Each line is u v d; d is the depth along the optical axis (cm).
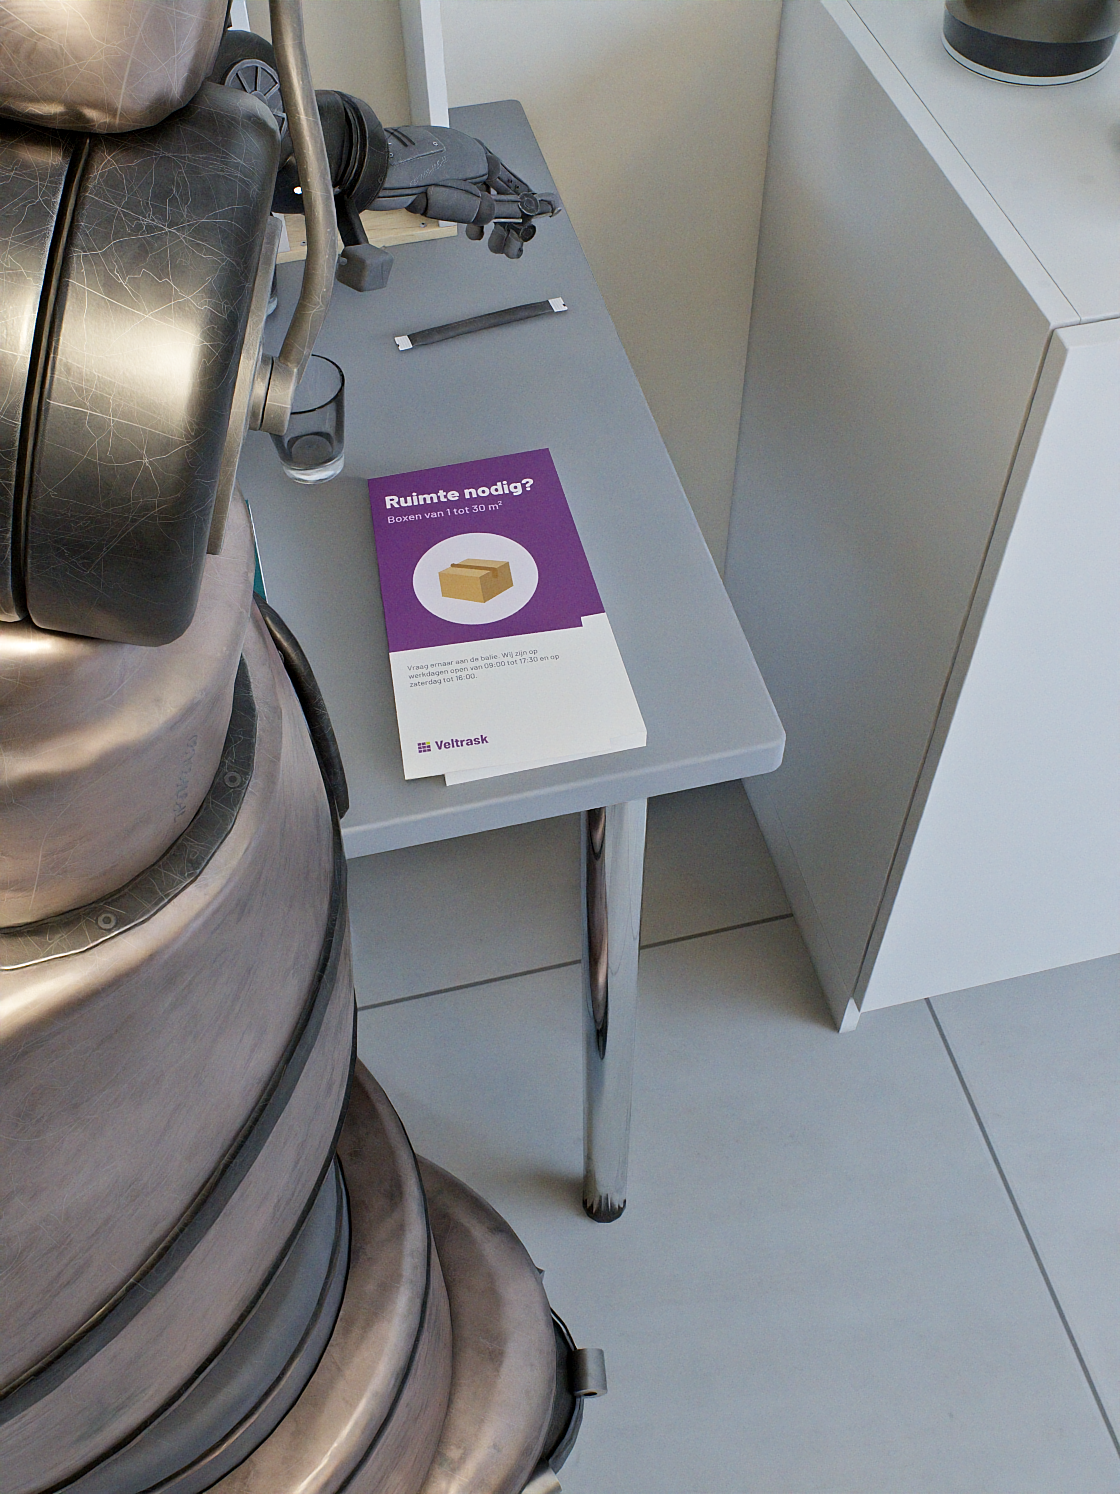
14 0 22.6
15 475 25.0
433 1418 98.2
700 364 134.7
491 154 83.5
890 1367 129.4
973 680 101.6
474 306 94.9
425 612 77.4
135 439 24.9
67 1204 44.3
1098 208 86.5
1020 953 138.8
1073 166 89.2
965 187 88.0
